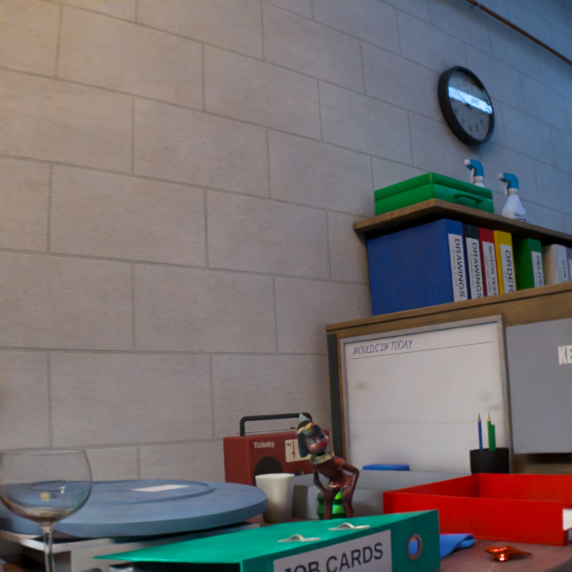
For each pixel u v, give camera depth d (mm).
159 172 1640
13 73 1427
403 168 2227
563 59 3130
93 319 1480
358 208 2061
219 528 998
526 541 918
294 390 1807
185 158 1694
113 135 1573
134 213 1582
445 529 1036
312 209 1941
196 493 1049
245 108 1840
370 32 2235
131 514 908
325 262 1943
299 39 2013
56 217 1456
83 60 1545
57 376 1408
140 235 1584
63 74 1507
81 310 1465
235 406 1683
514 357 1362
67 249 1464
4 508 945
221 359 1678
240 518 995
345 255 1997
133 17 1649
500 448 1393
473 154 2508
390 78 2261
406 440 1627
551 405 1290
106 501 970
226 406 1666
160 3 1707
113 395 1484
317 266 1922
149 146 1632
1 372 1332
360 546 737
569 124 3105
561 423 1270
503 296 1460
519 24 2959
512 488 1232
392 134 2219
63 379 1416
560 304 1358
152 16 1686
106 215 1535
